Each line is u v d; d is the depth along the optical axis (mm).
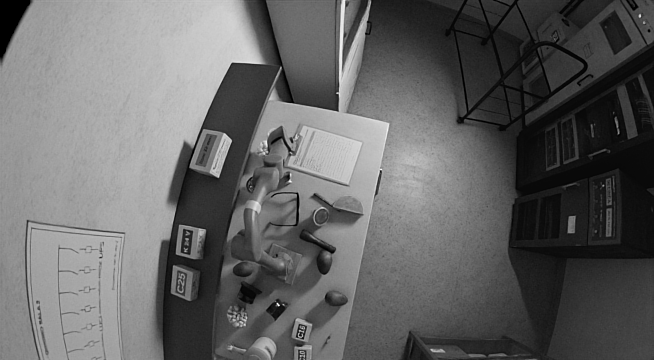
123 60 253
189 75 501
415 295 2011
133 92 323
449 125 2238
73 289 213
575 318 1837
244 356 827
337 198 1129
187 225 612
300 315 1044
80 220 244
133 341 402
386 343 1929
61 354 131
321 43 908
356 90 2143
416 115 2198
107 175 311
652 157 920
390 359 1916
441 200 2137
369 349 1903
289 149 876
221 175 645
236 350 940
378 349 1913
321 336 1046
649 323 1016
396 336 1948
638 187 1082
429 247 2074
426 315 2005
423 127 2194
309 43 912
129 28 224
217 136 598
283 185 1099
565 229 1471
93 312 266
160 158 492
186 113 551
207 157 587
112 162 320
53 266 162
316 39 884
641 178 1191
